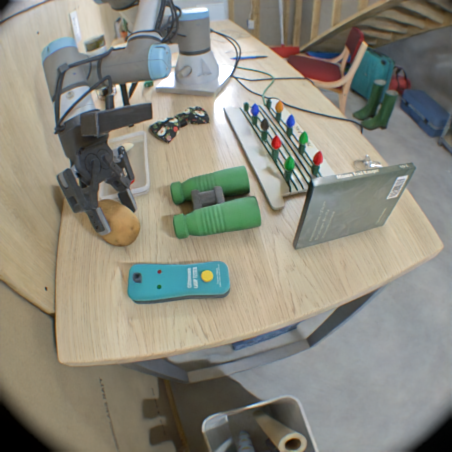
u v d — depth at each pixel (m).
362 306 0.622
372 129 2.066
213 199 0.410
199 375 0.988
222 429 0.724
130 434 0.433
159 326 0.327
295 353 1.039
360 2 1.706
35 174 0.379
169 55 0.395
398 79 2.371
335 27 2.220
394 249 0.388
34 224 0.352
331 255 0.388
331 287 0.357
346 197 0.323
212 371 1.000
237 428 0.851
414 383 0.876
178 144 0.553
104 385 0.447
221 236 0.414
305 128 0.583
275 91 0.692
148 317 0.334
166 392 0.905
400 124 2.172
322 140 0.557
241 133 0.553
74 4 0.566
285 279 0.368
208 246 0.404
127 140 0.558
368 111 2.135
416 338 1.027
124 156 0.415
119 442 0.365
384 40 2.638
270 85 0.710
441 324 1.044
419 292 1.185
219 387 0.977
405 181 0.331
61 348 0.293
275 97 0.671
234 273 0.376
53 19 0.429
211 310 0.343
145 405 0.623
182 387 0.973
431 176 1.739
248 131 0.558
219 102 0.656
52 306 0.343
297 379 0.986
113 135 0.587
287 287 0.360
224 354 1.074
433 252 0.378
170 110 0.640
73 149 0.321
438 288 1.181
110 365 0.526
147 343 0.312
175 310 0.342
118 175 0.389
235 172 0.432
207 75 0.680
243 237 0.412
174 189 0.427
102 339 0.310
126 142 0.566
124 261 0.387
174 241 0.409
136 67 0.369
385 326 1.098
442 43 1.790
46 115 0.439
